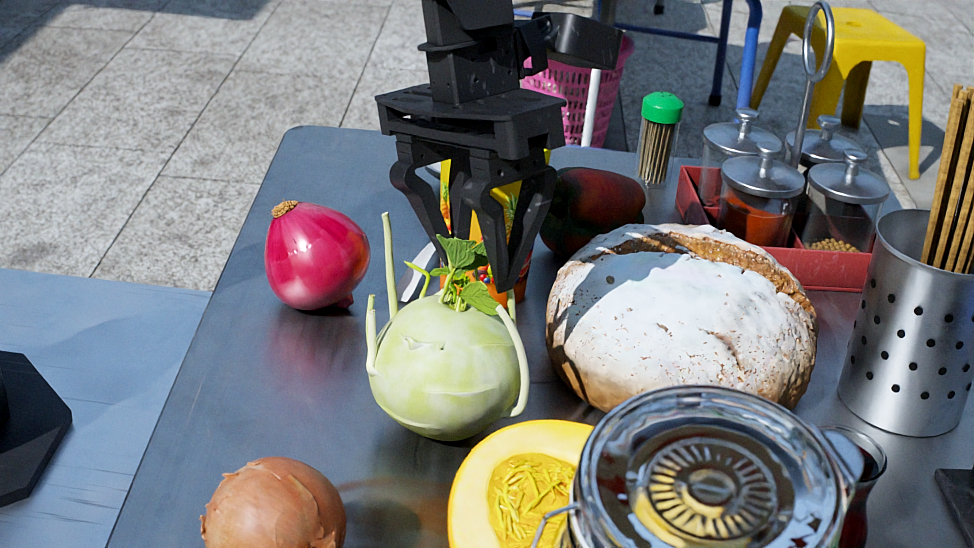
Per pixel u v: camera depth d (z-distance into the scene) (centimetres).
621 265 82.5
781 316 80.0
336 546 60.8
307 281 84.9
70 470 76.4
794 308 81.7
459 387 71.4
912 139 255.4
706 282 80.4
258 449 74.2
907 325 77.7
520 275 90.9
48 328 90.7
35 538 70.4
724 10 273.4
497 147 67.0
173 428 75.2
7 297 94.0
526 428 64.0
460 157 77.4
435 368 71.4
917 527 72.5
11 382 82.5
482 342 72.6
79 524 72.0
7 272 97.4
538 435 63.6
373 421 77.9
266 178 108.0
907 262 76.1
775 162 98.4
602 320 79.2
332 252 84.8
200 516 61.7
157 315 93.8
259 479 60.0
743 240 89.3
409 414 72.6
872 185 96.5
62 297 94.8
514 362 73.6
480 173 68.9
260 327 86.4
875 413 81.4
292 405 78.6
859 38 243.5
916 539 71.5
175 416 76.3
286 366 82.4
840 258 97.0
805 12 257.0
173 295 96.6
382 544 67.8
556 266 98.2
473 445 76.6
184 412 76.7
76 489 74.8
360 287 92.6
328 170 110.4
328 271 84.8
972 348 78.2
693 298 79.0
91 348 88.9
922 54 247.9
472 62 70.4
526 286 94.9
